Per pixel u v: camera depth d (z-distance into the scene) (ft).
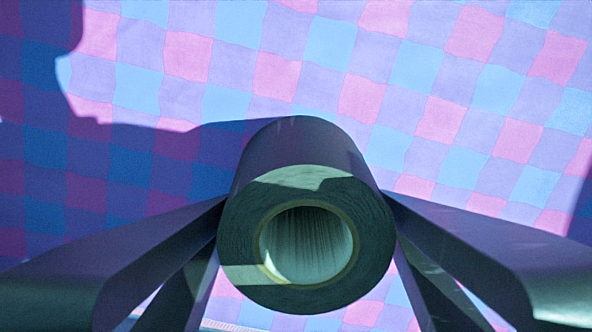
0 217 0.510
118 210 0.507
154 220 0.311
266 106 0.455
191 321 0.316
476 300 0.568
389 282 0.555
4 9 0.412
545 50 0.432
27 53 0.430
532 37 0.426
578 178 0.493
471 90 0.448
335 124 0.463
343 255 0.363
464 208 0.509
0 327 0.188
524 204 0.507
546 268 0.192
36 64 0.435
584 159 0.483
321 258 0.387
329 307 0.367
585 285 0.182
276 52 0.431
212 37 0.424
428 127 0.465
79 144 0.472
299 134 0.387
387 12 0.415
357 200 0.323
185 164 0.483
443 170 0.487
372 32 0.423
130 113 0.457
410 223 0.330
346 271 0.351
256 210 0.326
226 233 0.335
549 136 0.471
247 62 0.435
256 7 0.413
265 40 0.426
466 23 0.420
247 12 0.415
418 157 0.480
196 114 0.458
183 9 0.413
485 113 0.459
